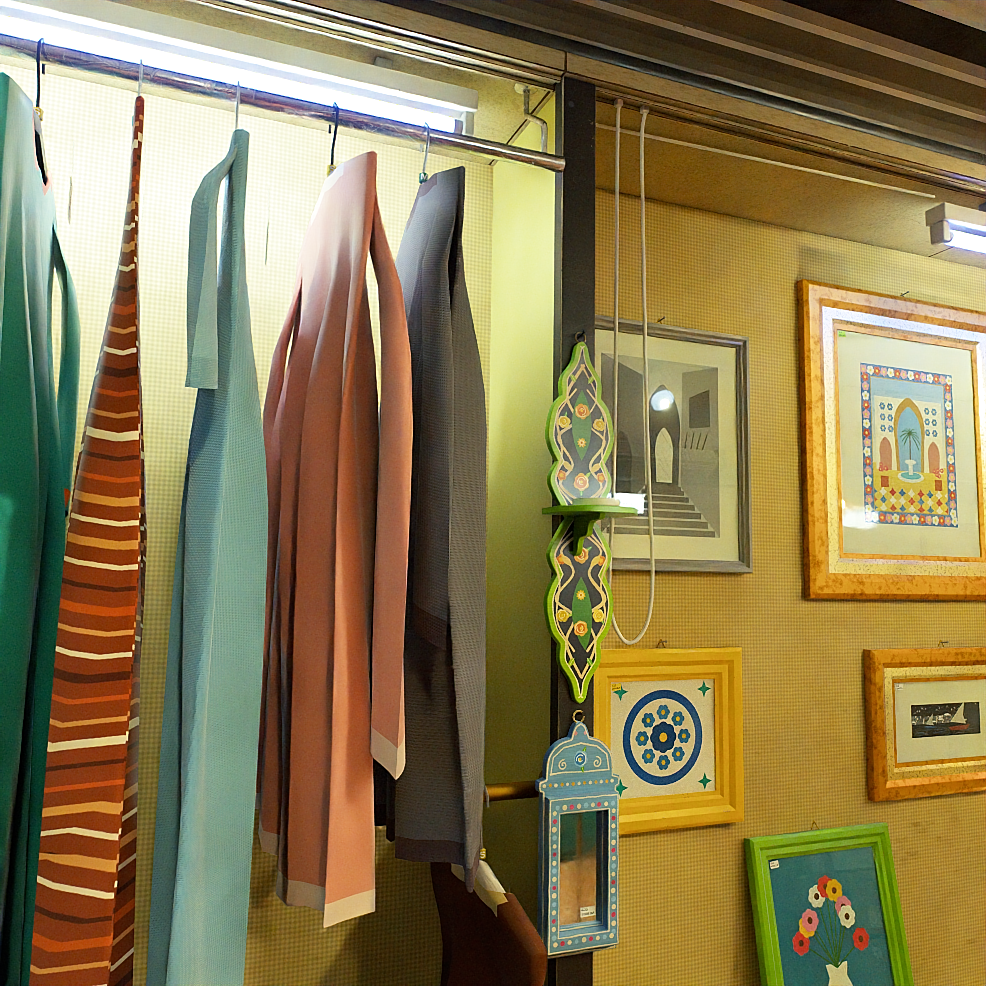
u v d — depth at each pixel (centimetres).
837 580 181.7
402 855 93.7
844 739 181.4
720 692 168.9
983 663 195.9
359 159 97.6
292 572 108.1
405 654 97.2
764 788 172.6
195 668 81.9
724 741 168.0
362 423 97.7
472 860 87.9
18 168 88.2
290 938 136.3
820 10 147.3
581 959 120.3
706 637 170.9
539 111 143.4
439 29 124.6
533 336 140.6
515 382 146.8
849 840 176.3
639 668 162.5
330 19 120.0
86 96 136.7
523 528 140.2
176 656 91.7
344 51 127.9
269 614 127.0
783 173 163.7
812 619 181.2
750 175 164.7
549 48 131.4
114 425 83.9
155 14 116.1
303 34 124.0
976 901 190.9
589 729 124.1
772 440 181.7
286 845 103.1
